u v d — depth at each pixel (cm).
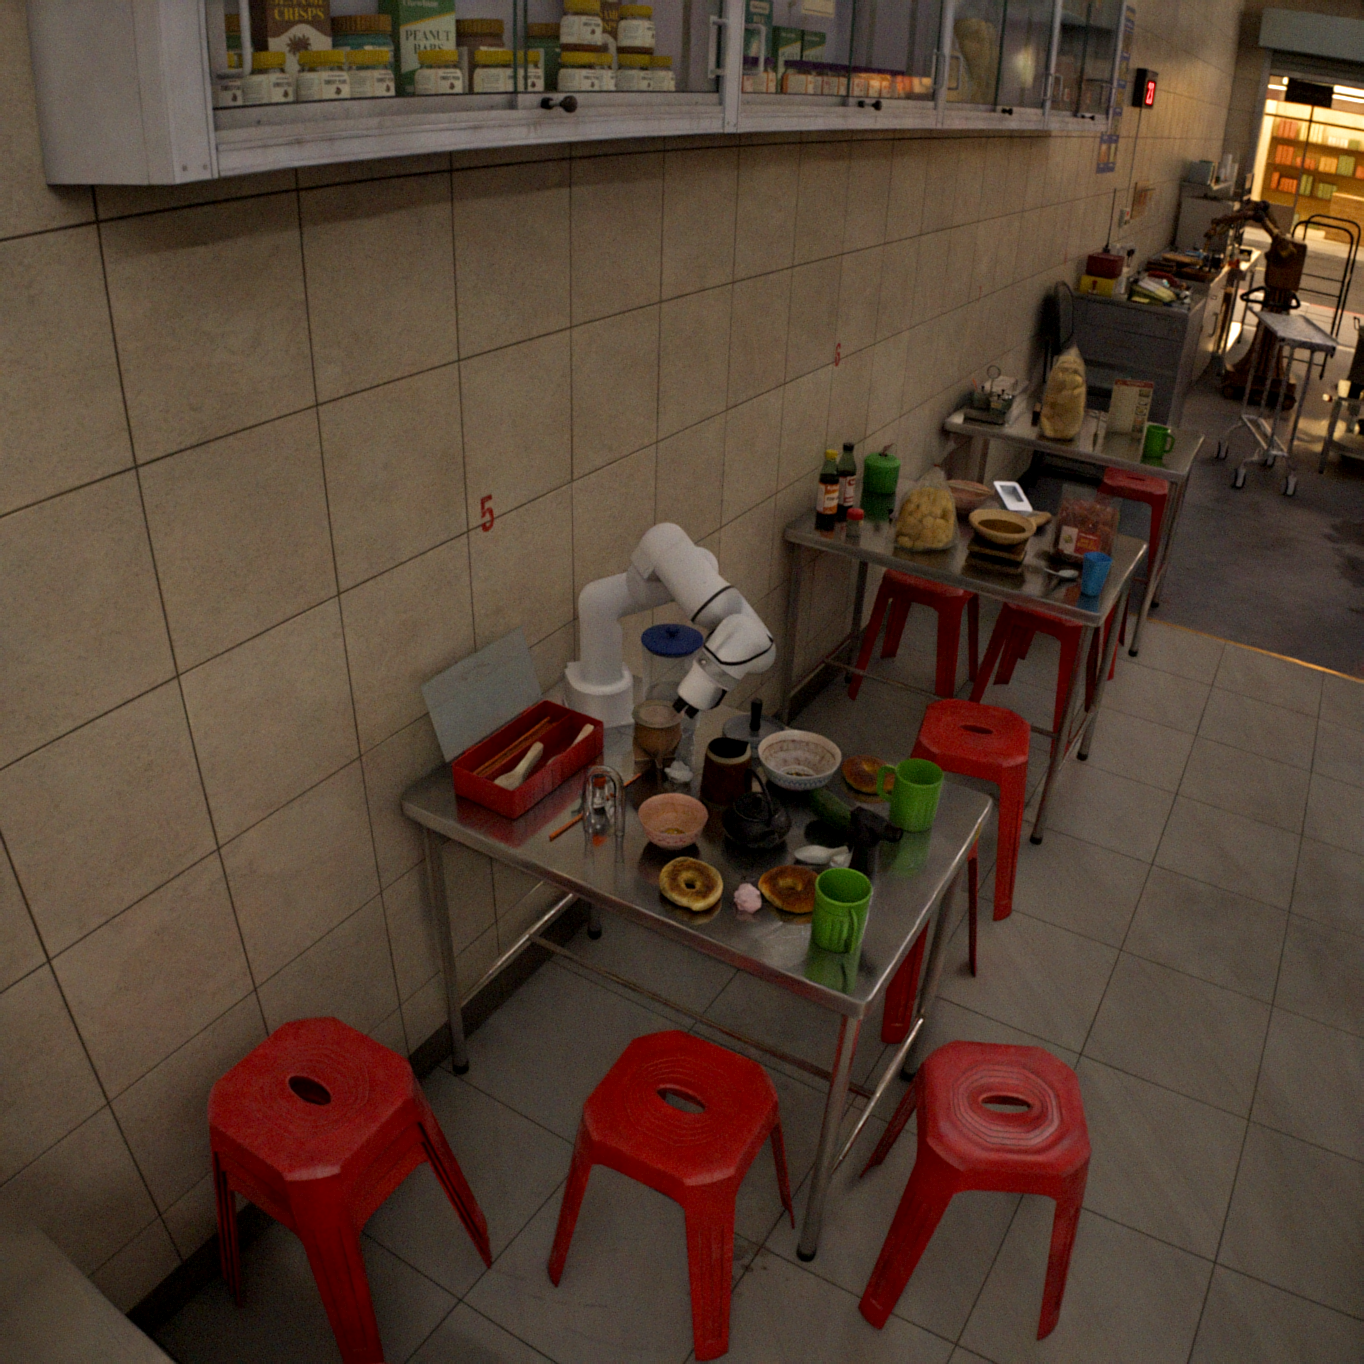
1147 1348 176.7
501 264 176.5
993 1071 179.7
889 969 159.4
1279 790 330.3
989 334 429.3
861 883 163.0
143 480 131.4
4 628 120.2
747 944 163.2
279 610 158.1
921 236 334.9
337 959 192.6
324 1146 150.6
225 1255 178.0
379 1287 185.7
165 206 121.5
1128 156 580.0
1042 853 301.7
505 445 192.1
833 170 269.3
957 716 278.4
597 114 147.3
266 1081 160.0
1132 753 346.9
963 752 263.8
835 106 212.5
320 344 149.5
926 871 178.9
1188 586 462.8
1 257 106.2
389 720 187.0
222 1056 172.7
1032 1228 199.9
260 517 149.8
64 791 133.7
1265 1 877.8
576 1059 235.4
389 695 185.1
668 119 161.7
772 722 214.7
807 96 201.5
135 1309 167.9
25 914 132.8
